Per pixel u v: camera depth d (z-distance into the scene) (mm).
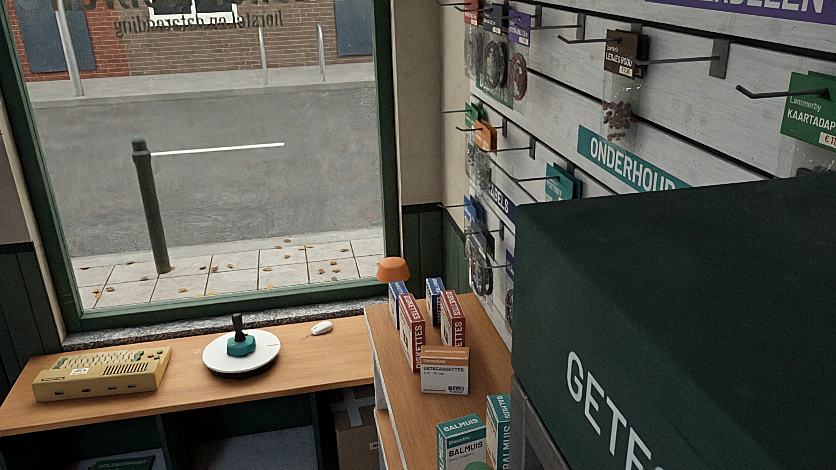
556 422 318
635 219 320
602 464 269
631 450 243
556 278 298
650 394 225
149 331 2452
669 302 246
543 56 1273
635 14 931
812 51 639
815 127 595
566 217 325
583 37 1093
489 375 1651
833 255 278
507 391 1590
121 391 2128
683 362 210
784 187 356
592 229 311
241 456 2540
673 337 224
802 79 605
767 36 683
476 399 1565
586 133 1122
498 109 1578
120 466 2485
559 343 302
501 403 1341
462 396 1576
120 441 2547
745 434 179
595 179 1128
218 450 2574
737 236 299
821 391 195
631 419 240
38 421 2021
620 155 1014
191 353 2345
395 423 1496
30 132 2166
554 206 339
